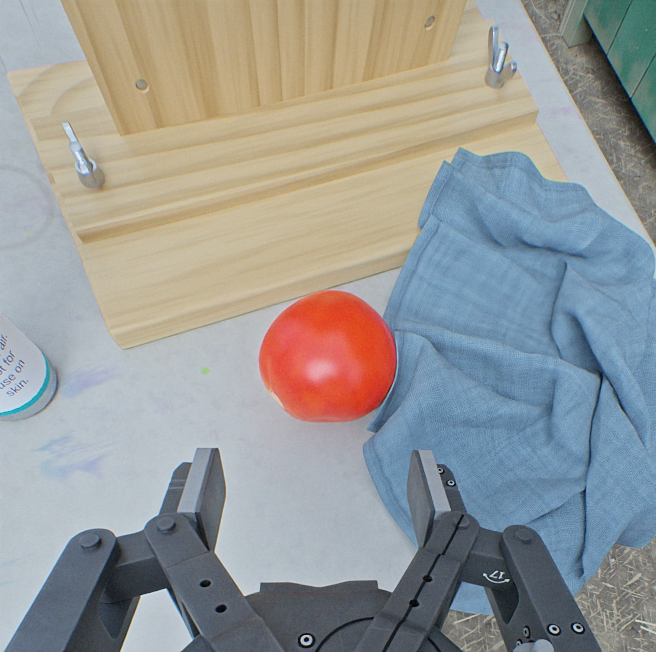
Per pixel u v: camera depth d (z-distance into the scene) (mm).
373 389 220
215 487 158
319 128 268
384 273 281
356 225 267
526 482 253
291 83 261
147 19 210
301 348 206
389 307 271
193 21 217
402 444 237
